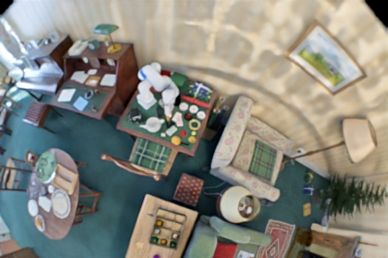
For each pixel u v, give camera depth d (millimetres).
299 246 1995
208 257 860
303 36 489
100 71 1248
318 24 330
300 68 766
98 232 1720
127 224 1790
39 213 1009
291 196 2097
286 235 1994
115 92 1243
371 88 394
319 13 260
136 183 1878
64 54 978
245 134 1668
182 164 1976
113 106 1618
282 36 598
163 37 952
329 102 869
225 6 543
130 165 1229
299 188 2136
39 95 1736
